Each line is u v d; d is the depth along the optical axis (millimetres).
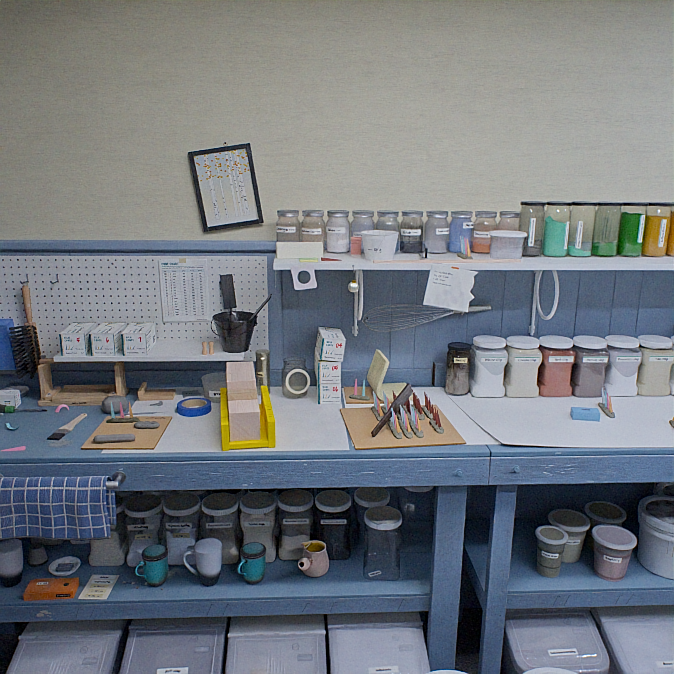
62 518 1809
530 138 2271
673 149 2306
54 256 2261
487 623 2110
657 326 2469
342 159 2257
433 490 2602
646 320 2460
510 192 2316
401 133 2244
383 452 1896
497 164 2288
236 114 2200
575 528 2218
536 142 2275
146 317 2334
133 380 2391
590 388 2332
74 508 1798
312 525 2425
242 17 2123
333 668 2059
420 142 2255
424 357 2453
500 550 2041
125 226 2278
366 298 2382
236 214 2272
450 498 1984
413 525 2502
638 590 2153
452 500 1986
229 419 1887
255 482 1894
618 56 2215
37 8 2086
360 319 2244
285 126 2219
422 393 2370
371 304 2389
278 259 2082
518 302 2416
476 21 2163
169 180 2245
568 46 2198
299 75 2178
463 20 2160
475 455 1910
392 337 2426
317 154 2248
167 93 2172
